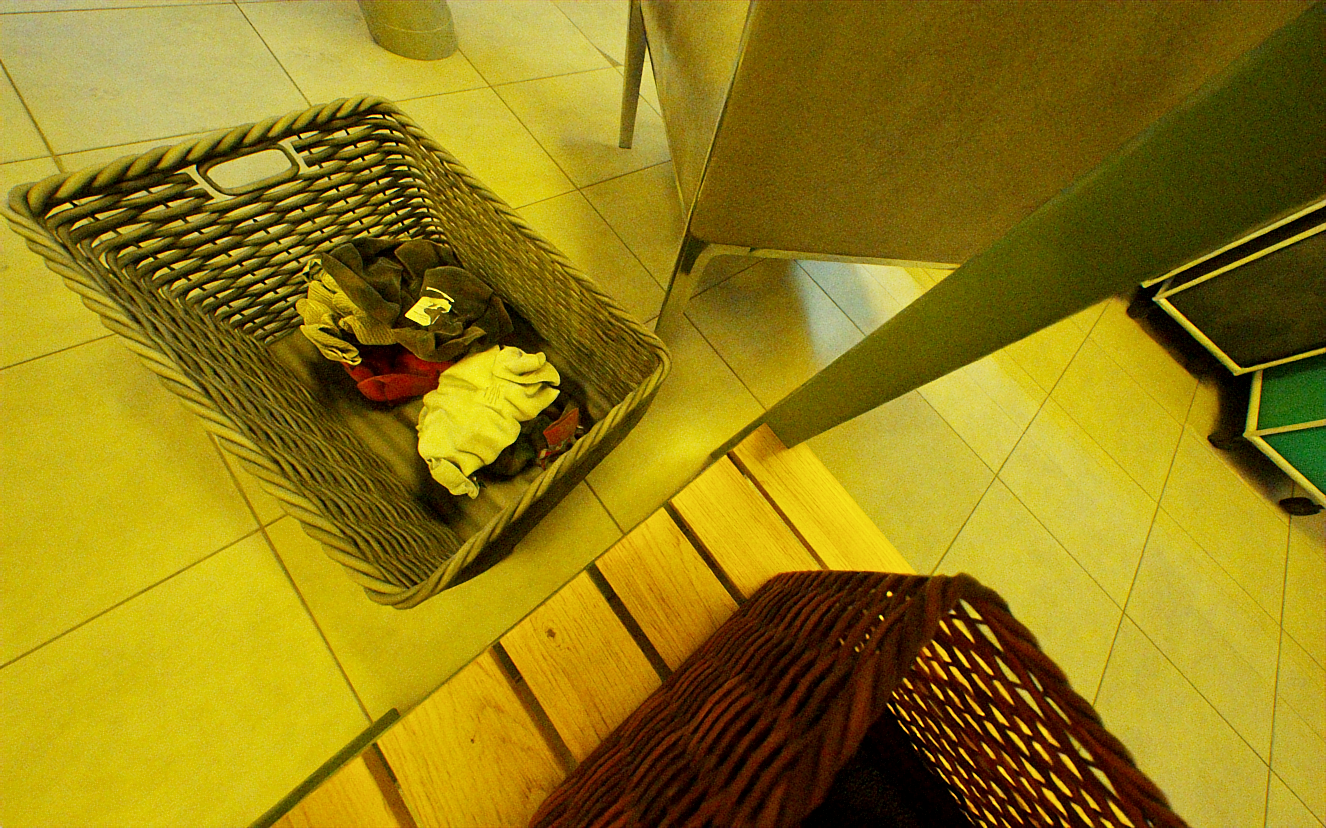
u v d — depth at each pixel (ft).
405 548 1.211
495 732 0.961
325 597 1.519
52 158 1.882
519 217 1.430
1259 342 3.392
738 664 0.864
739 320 2.612
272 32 2.524
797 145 1.095
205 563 1.466
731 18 1.136
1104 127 1.175
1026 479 2.736
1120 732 2.175
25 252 1.701
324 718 1.391
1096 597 2.496
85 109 2.013
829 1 0.795
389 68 2.668
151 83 2.164
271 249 1.557
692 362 2.384
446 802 0.892
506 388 1.487
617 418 1.227
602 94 3.158
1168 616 2.591
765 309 2.713
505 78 2.932
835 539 1.399
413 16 2.562
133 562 1.418
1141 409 3.421
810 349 2.678
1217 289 3.416
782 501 1.402
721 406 2.317
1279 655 2.720
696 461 2.141
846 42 0.867
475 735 0.949
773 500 1.400
